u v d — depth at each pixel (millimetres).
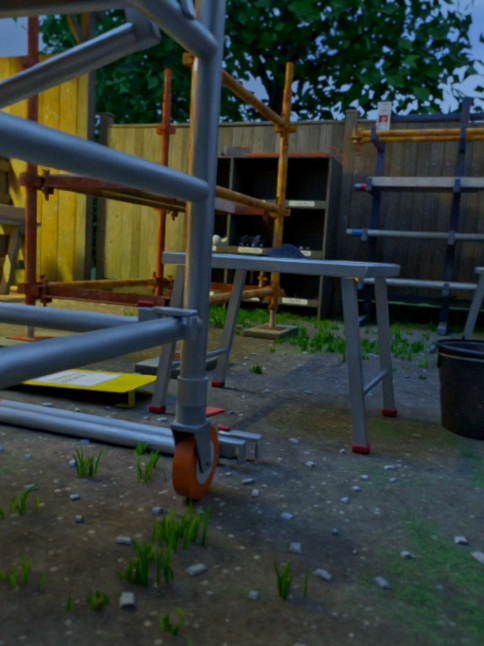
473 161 4581
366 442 1525
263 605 847
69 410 1759
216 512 1134
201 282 1089
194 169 1068
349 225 4956
